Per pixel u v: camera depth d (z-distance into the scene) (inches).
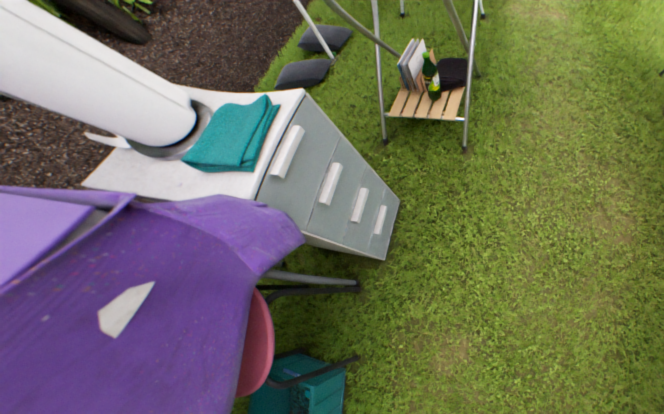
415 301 32.88
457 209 36.29
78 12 43.84
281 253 11.19
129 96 10.19
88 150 41.40
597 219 35.60
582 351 31.37
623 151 37.80
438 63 33.28
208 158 10.93
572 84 40.57
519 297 33.69
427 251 34.60
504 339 32.65
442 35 44.29
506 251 34.21
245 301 10.96
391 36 45.72
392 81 41.48
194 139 11.87
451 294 33.96
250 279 10.76
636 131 38.79
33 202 5.95
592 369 31.49
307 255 35.32
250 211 10.16
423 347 32.34
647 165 37.39
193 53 47.42
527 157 37.10
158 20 49.28
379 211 29.90
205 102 12.93
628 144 37.66
